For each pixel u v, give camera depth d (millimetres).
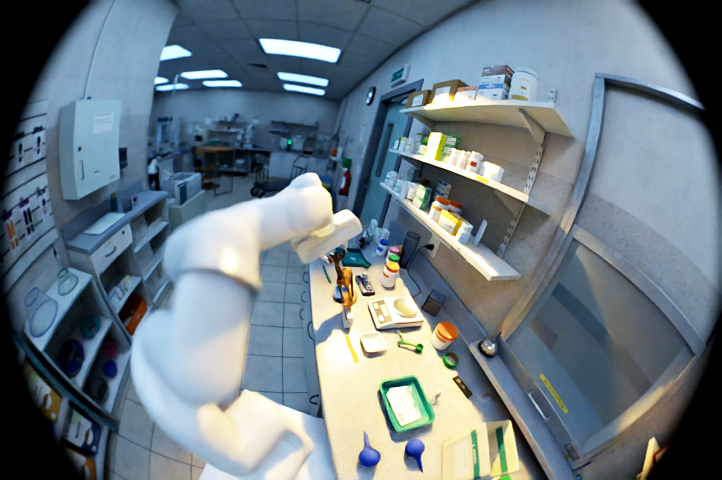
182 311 120
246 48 1822
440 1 701
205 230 157
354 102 3558
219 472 241
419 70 1297
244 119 5030
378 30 1330
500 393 457
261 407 225
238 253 179
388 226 1676
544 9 246
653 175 134
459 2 644
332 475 350
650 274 157
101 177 521
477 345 622
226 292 159
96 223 583
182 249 149
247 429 185
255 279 188
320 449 422
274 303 1830
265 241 308
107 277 756
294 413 511
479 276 778
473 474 210
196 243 146
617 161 244
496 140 703
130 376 628
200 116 4482
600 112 243
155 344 114
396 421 432
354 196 2755
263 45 1808
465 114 737
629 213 228
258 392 1057
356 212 2711
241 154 5534
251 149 5157
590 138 303
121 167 784
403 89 1540
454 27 829
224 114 4740
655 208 142
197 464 449
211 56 1877
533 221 556
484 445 246
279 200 317
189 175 1831
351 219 573
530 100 402
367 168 2458
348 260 1102
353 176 2924
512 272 579
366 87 2824
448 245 733
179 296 123
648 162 142
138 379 107
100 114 343
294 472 203
